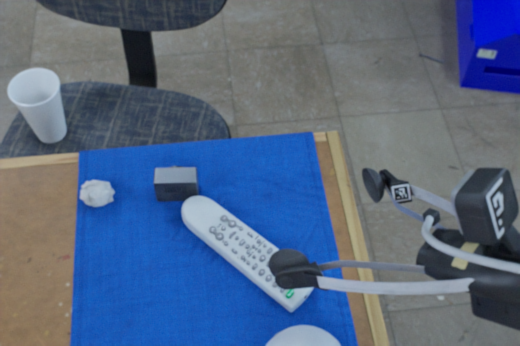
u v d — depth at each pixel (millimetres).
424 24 2141
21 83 1183
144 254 786
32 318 738
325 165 867
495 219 505
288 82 1984
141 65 1381
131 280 766
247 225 811
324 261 784
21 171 855
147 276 769
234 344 723
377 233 1684
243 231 784
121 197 832
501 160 1825
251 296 756
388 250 1656
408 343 1516
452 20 2154
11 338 724
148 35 1310
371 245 1663
